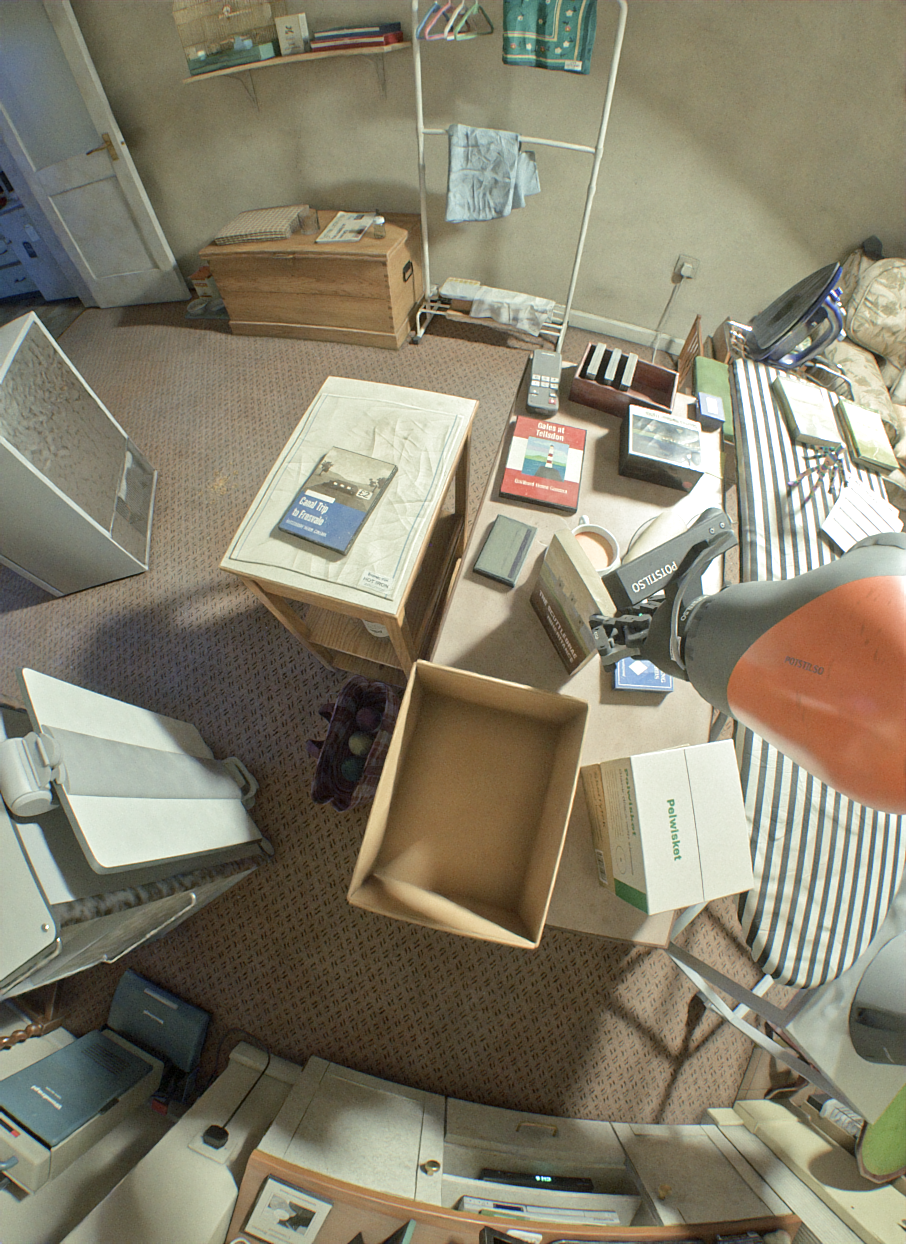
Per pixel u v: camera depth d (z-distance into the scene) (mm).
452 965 1104
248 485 1667
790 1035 460
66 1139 443
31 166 1262
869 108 683
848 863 501
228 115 1268
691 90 905
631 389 874
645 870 403
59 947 428
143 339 2077
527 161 1227
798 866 506
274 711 1363
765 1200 478
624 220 1460
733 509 1628
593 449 818
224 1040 993
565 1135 782
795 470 746
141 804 637
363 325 1849
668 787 432
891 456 739
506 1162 694
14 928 384
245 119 1290
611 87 883
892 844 503
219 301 2122
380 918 1152
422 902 486
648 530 714
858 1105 382
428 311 1828
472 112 1197
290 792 1277
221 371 1923
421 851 577
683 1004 1034
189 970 1070
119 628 1460
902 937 480
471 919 461
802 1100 850
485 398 1814
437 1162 610
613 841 493
